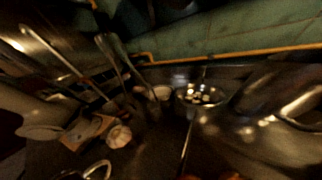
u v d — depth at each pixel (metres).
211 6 0.226
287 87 0.118
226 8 0.218
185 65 0.391
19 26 0.187
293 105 0.128
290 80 0.113
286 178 0.107
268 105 0.146
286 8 0.183
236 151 0.141
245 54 0.242
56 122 0.164
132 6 0.306
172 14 0.273
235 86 0.287
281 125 0.159
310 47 0.185
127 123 0.250
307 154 0.121
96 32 0.334
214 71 0.337
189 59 0.325
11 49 0.203
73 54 0.291
